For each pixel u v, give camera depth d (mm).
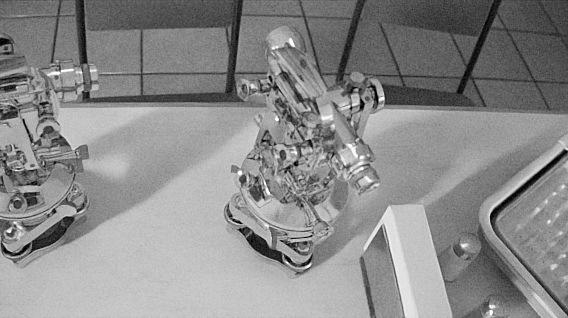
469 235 783
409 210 748
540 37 2503
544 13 2629
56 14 2091
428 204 912
